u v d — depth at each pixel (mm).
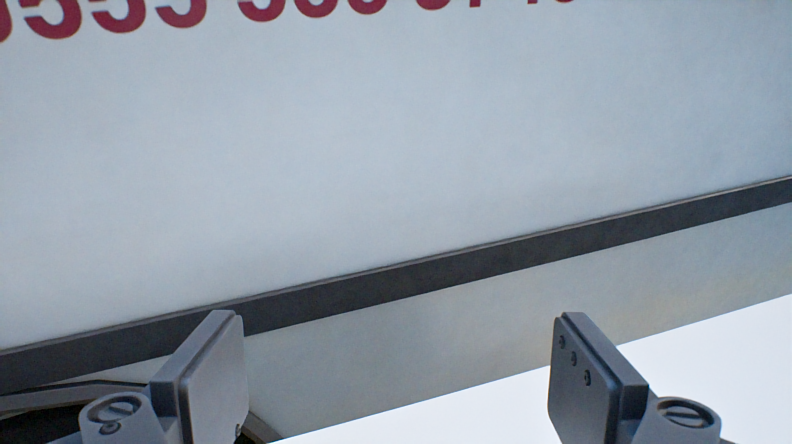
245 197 808
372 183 877
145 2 639
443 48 808
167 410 101
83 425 89
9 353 777
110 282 795
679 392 764
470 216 985
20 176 680
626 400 99
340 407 1106
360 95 796
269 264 880
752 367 804
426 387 1174
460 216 977
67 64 640
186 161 750
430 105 846
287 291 905
